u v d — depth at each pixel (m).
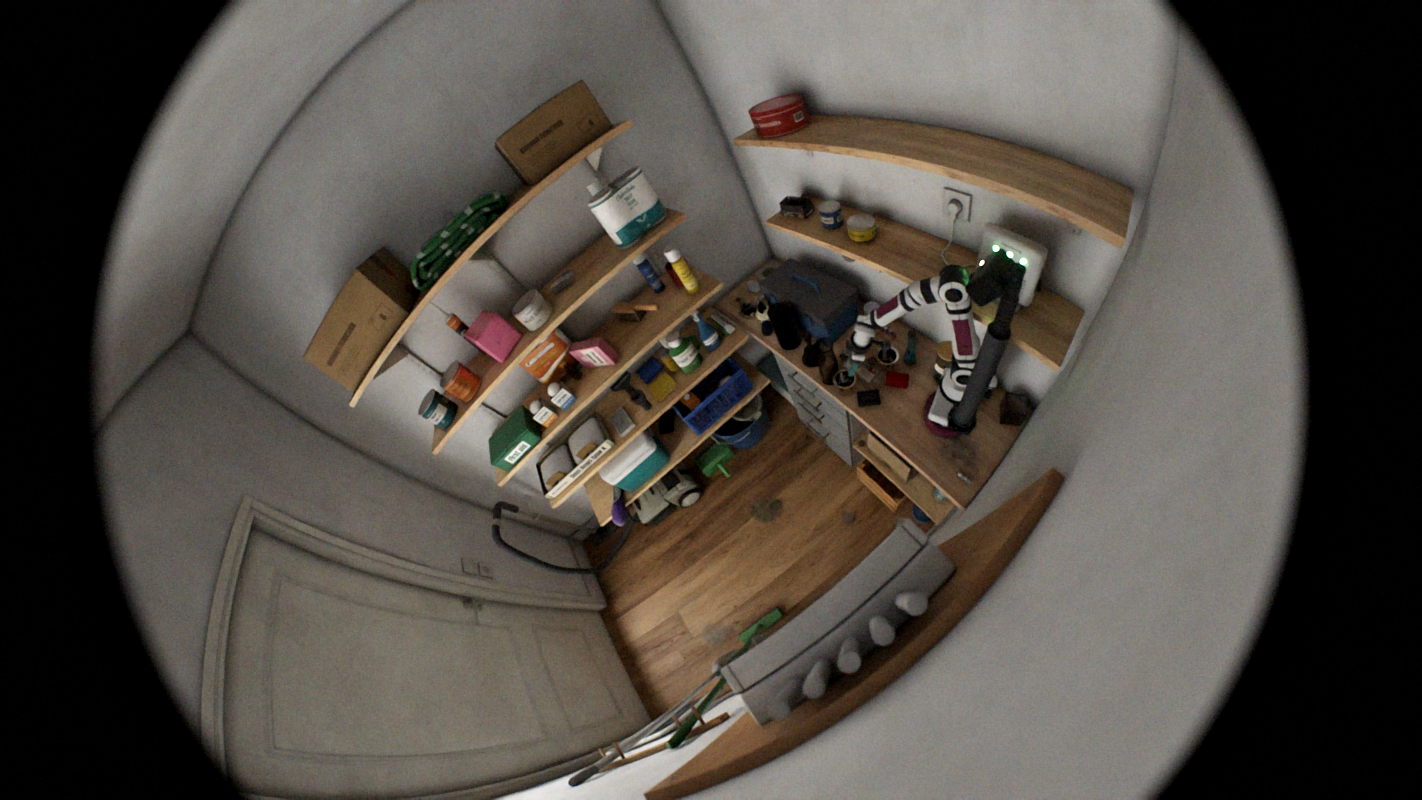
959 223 0.693
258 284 0.538
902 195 0.797
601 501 1.877
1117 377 0.165
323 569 0.663
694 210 1.414
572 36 0.737
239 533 0.375
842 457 1.796
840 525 1.709
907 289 0.668
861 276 1.269
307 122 0.408
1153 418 0.079
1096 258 0.385
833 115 0.754
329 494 0.832
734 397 1.798
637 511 2.124
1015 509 0.223
